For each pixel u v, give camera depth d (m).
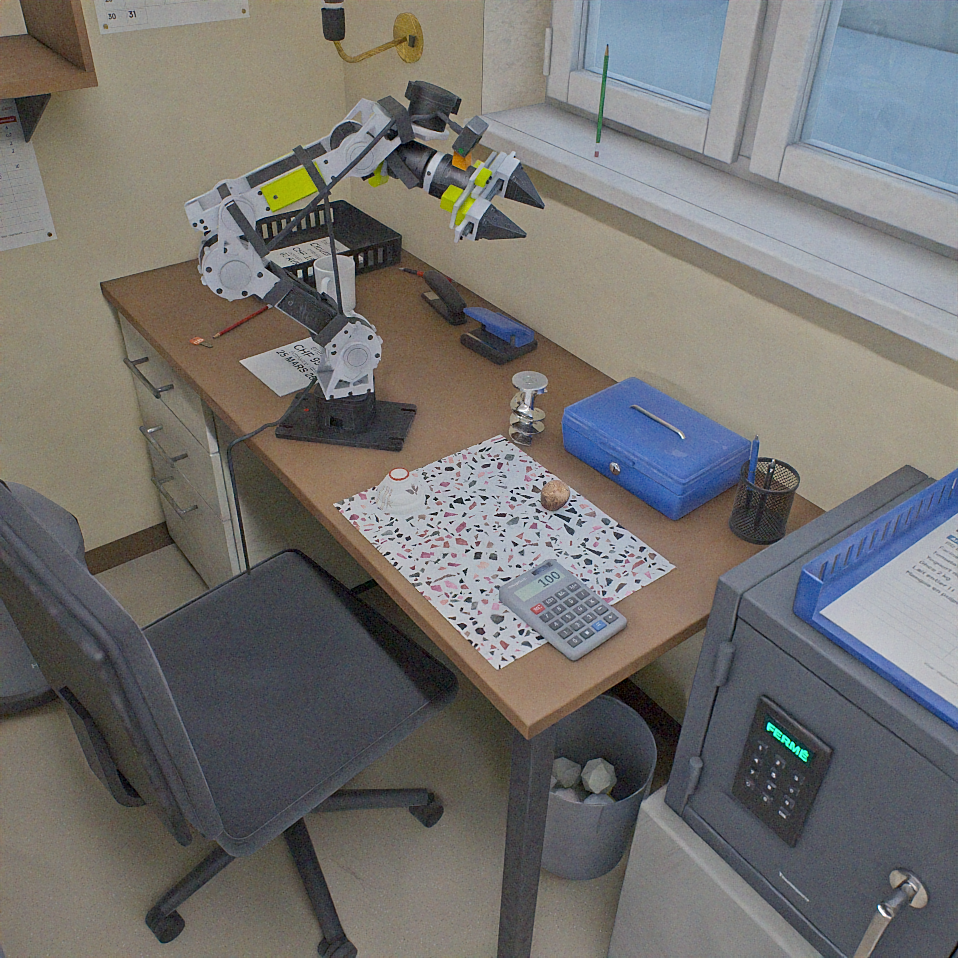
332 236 1.323
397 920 1.666
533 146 1.608
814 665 1.005
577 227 1.642
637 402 1.493
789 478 1.458
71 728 1.970
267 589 1.649
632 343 1.635
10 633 1.832
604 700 1.740
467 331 1.832
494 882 1.728
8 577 1.143
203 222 1.259
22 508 1.144
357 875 1.731
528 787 1.219
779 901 1.206
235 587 1.658
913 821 0.973
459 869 1.746
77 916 1.654
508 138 1.642
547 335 1.821
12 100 1.705
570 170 1.543
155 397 1.824
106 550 2.321
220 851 1.651
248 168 2.049
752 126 1.465
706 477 1.373
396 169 1.317
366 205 2.199
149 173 1.924
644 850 1.380
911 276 1.236
